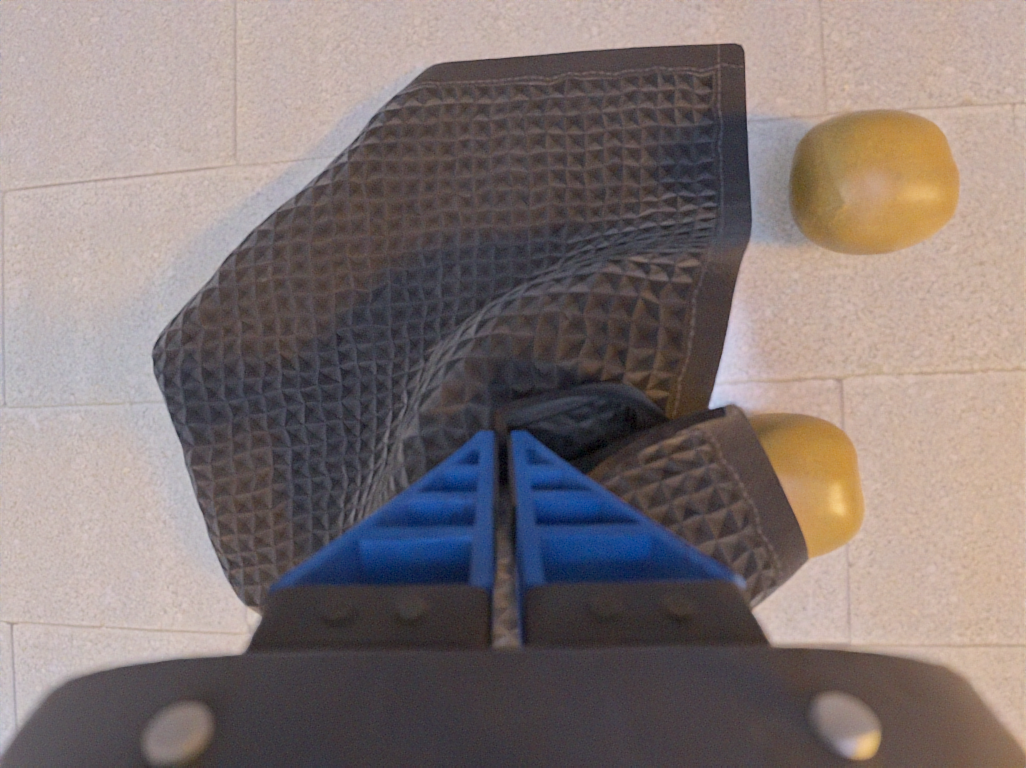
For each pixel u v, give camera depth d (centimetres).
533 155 21.3
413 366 21.4
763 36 20.5
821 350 20.1
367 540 10.0
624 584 8.4
